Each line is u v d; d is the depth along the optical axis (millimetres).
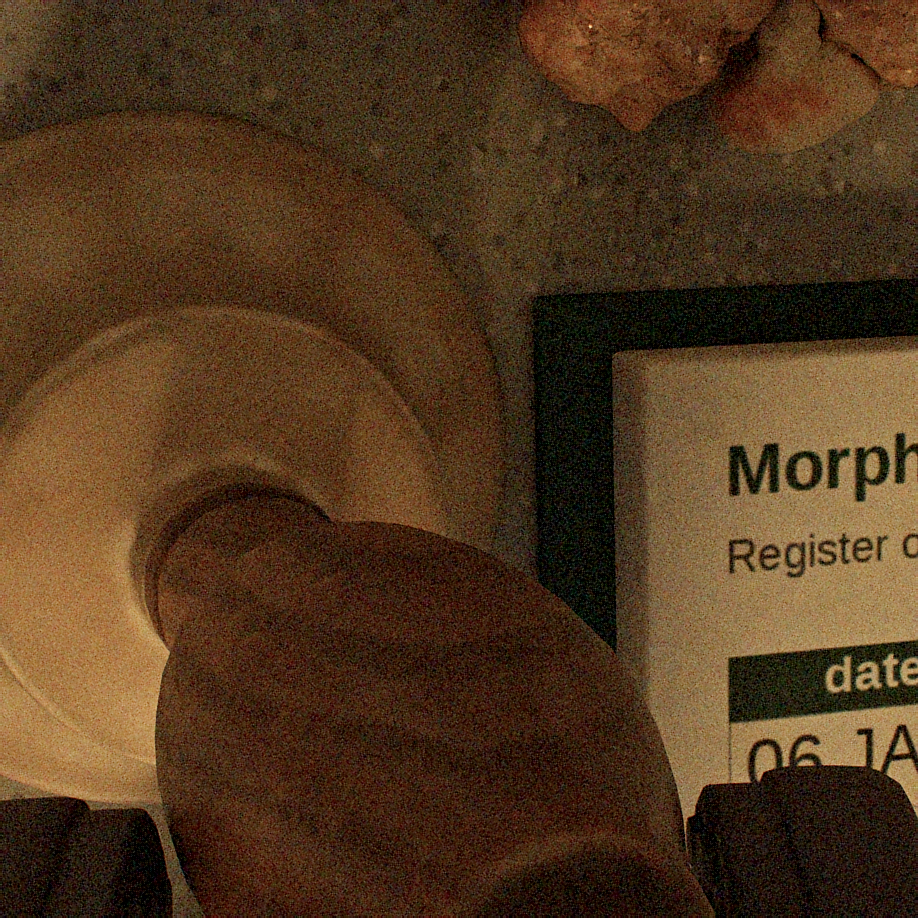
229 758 93
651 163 238
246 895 90
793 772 100
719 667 233
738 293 241
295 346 176
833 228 246
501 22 231
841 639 237
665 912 77
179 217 207
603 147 236
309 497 170
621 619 240
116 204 208
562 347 236
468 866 76
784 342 241
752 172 242
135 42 221
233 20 223
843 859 92
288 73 226
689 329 240
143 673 173
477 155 233
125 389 172
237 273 194
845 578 236
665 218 240
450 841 78
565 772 81
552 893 75
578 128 235
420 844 79
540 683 88
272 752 90
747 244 243
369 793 83
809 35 220
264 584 104
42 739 216
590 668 92
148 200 209
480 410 229
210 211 209
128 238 202
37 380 174
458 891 75
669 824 83
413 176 231
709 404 228
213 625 105
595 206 237
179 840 99
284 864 86
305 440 173
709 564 231
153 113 220
